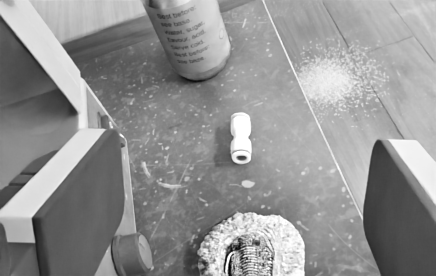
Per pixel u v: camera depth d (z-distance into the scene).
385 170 0.087
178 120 0.462
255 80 0.466
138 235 0.321
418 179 0.075
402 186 0.077
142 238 0.324
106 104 0.501
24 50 0.337
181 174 0.423
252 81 0.466
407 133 1.280
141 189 0.425
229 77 0.477
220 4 0.555
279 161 0.403
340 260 0.342
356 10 1.598
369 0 1.609
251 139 0.425
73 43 0.557
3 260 0.056
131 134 0.467
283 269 0.331
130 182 0.409
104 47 0.569
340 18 1.597
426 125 1.280
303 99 0.436
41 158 0.091
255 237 0.343
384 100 1.360
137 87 0.504
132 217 0.381
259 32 0.504
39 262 0.067
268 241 0.345
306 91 1.454
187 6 0.404
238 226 0.359
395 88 1.375
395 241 0.080
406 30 1.490
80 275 0.079
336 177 0.381
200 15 0.417
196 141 0.440
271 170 0.400
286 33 1.625
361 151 1.283
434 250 0.064
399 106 1.336
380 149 0.090
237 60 0.488
